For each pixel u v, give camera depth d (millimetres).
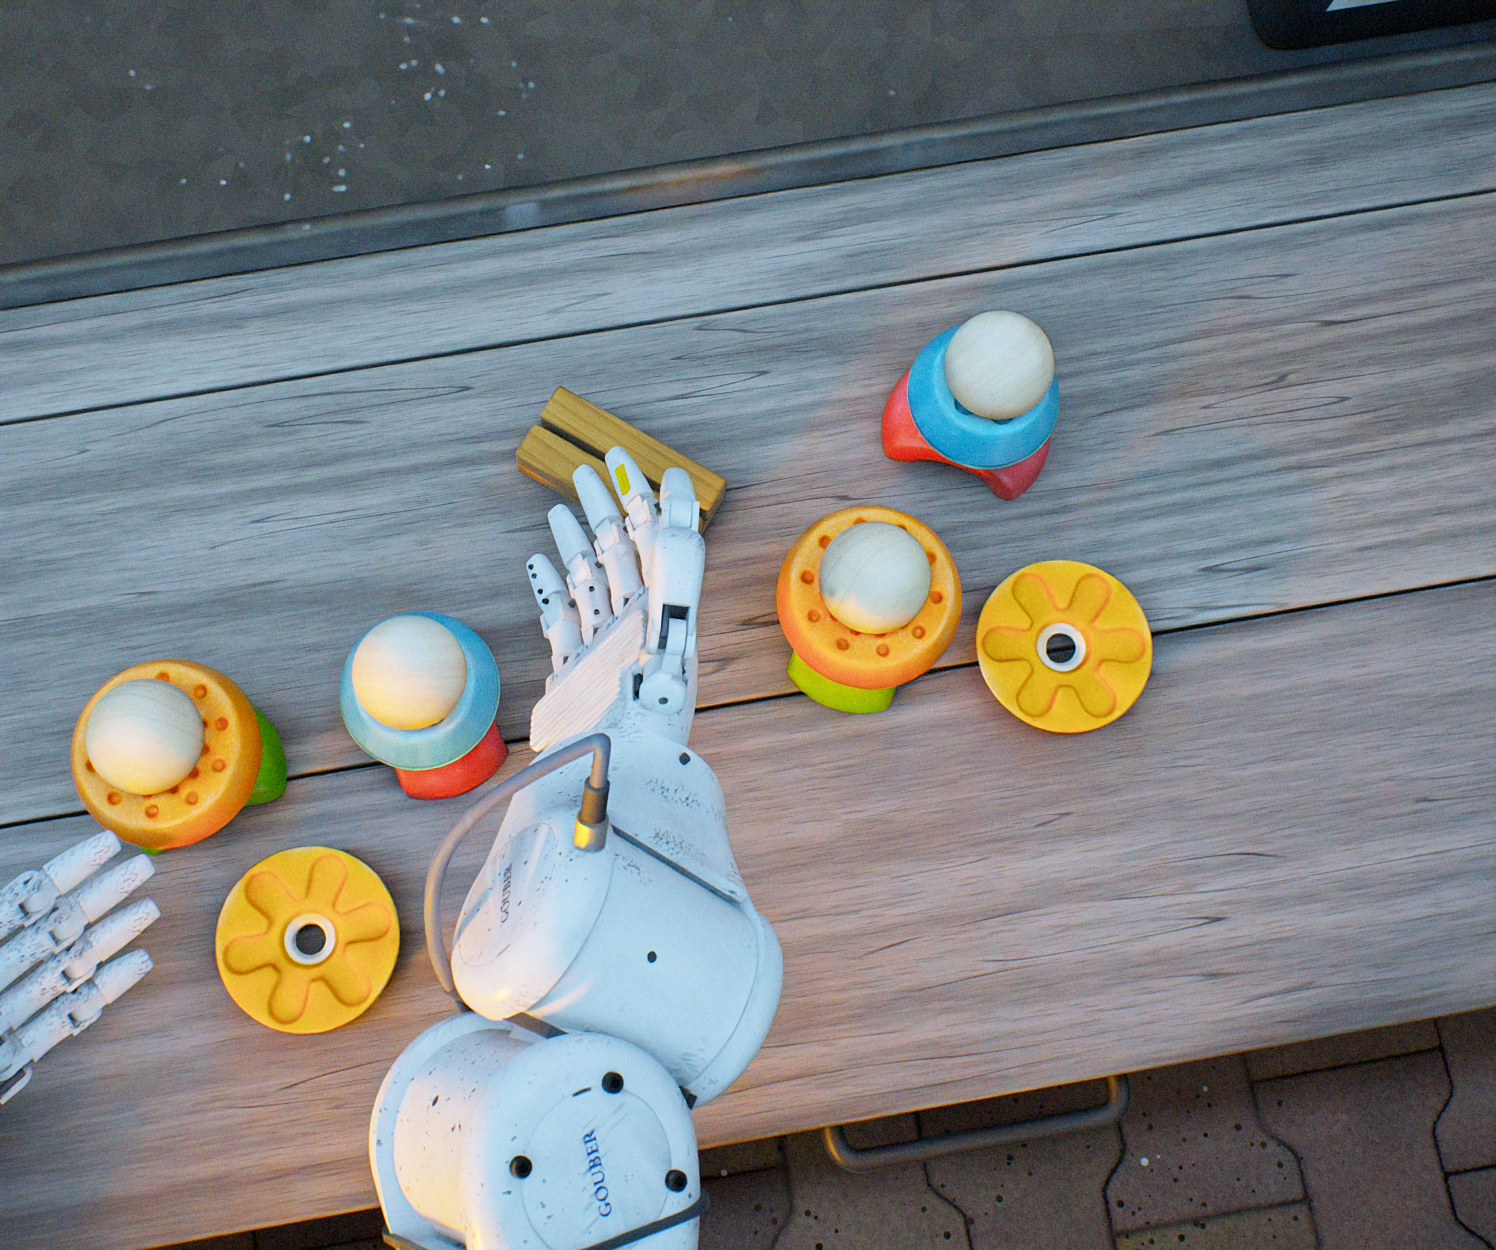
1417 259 1068
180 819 899
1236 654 1010
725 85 1087
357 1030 956
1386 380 1050
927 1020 960
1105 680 984
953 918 973
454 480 1030
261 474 1030
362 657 888
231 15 1095
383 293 1057
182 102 1081
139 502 1025
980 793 990
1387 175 1081
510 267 1062
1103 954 969
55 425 1036
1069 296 1061
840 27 1097
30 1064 951
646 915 730
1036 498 1031
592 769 709
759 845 982
